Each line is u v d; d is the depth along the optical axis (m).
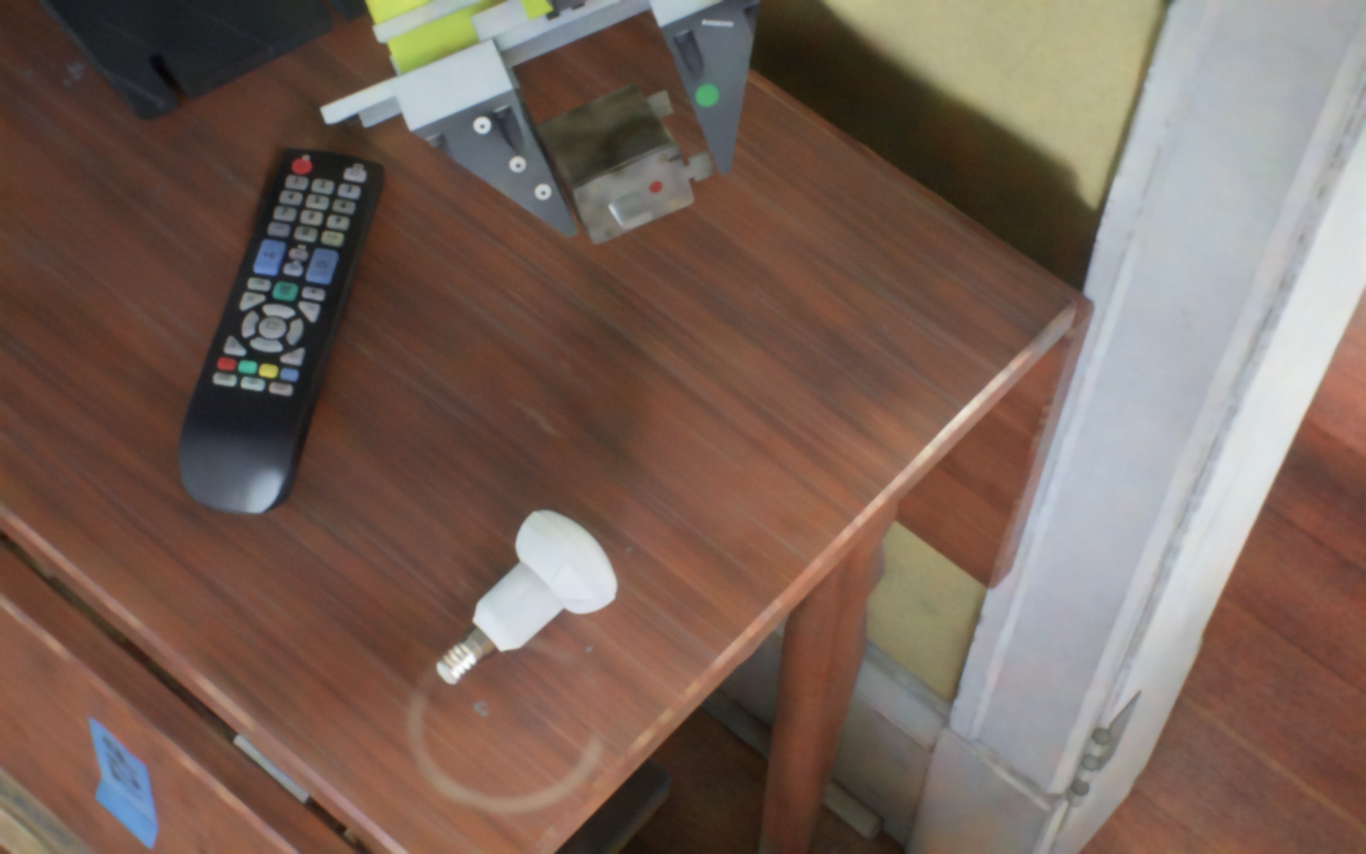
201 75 1.167
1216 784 1.832
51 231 1.126
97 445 1.065
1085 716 1.509
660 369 1.102
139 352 1.092
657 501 1.064
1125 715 1.554
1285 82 1.051
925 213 1.158
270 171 1.151
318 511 1.052
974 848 1.702
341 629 1.022
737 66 0.957
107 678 1.030
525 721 1.003
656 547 1.051
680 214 1.150
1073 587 1.419
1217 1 1.044
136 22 1.183
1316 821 1.820
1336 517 1.965
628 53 1.202
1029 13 1.160
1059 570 1.417
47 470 1.057
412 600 1.031
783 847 1.626
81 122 1.161
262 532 1.045
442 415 1.082
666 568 1.046
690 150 1.171
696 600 1.038
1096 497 1.344
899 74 1.256
